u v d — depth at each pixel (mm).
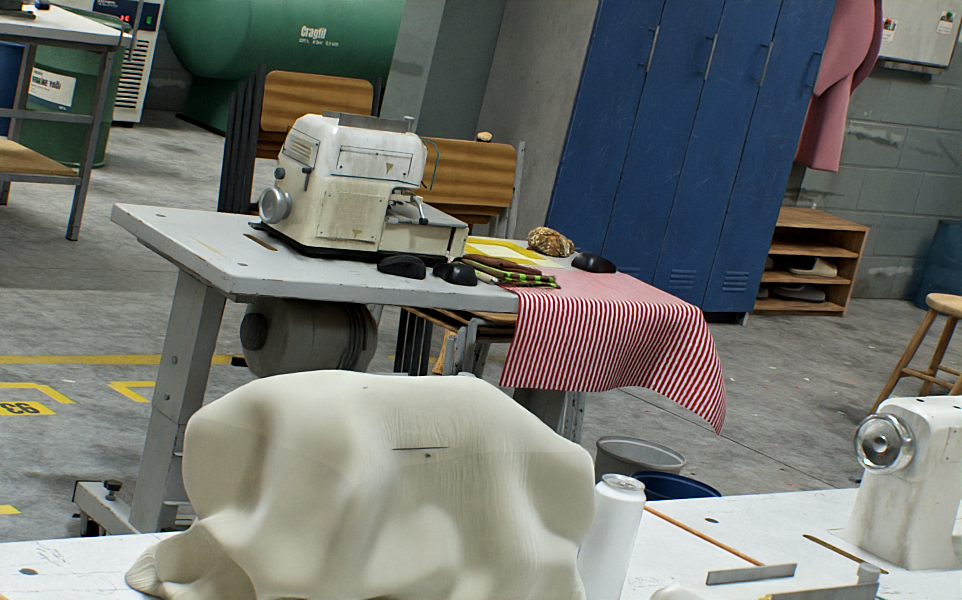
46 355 6306
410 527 2575
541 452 2695
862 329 9309
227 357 6704
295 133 4697
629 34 7888
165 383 4638
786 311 9242
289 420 2531
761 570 2255
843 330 9199
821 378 8205
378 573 2525
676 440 6884
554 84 7909
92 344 6523
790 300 9343
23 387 5958
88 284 7216
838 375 8320
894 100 9722
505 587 2632
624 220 8178
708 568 3180
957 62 9924
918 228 10132
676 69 8100
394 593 2579
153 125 10483
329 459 2491
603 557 2899
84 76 8971
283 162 4718
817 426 7460
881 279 10075
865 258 9949
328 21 10551
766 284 9527
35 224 7903
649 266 8345
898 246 10078
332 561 2454
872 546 3432
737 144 8445
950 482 3417
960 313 7602
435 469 2596
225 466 2577
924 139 9950
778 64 8450
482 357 6130
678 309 4962
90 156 7711
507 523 2634
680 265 8456
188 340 4569
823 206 9641
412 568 2560
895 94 9714
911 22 9606
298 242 4664
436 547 2588
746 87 8375
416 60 8008
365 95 6432
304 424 2515
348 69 10760
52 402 5884
